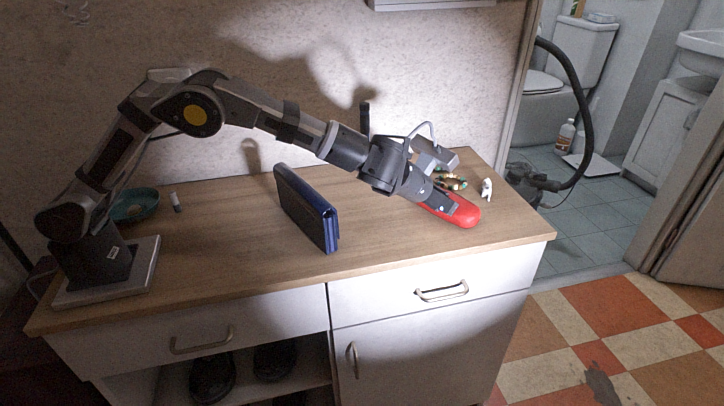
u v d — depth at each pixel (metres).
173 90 0.461
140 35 0.686
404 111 0.904
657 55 2.097
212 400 0.836
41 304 0.579
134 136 0.466
